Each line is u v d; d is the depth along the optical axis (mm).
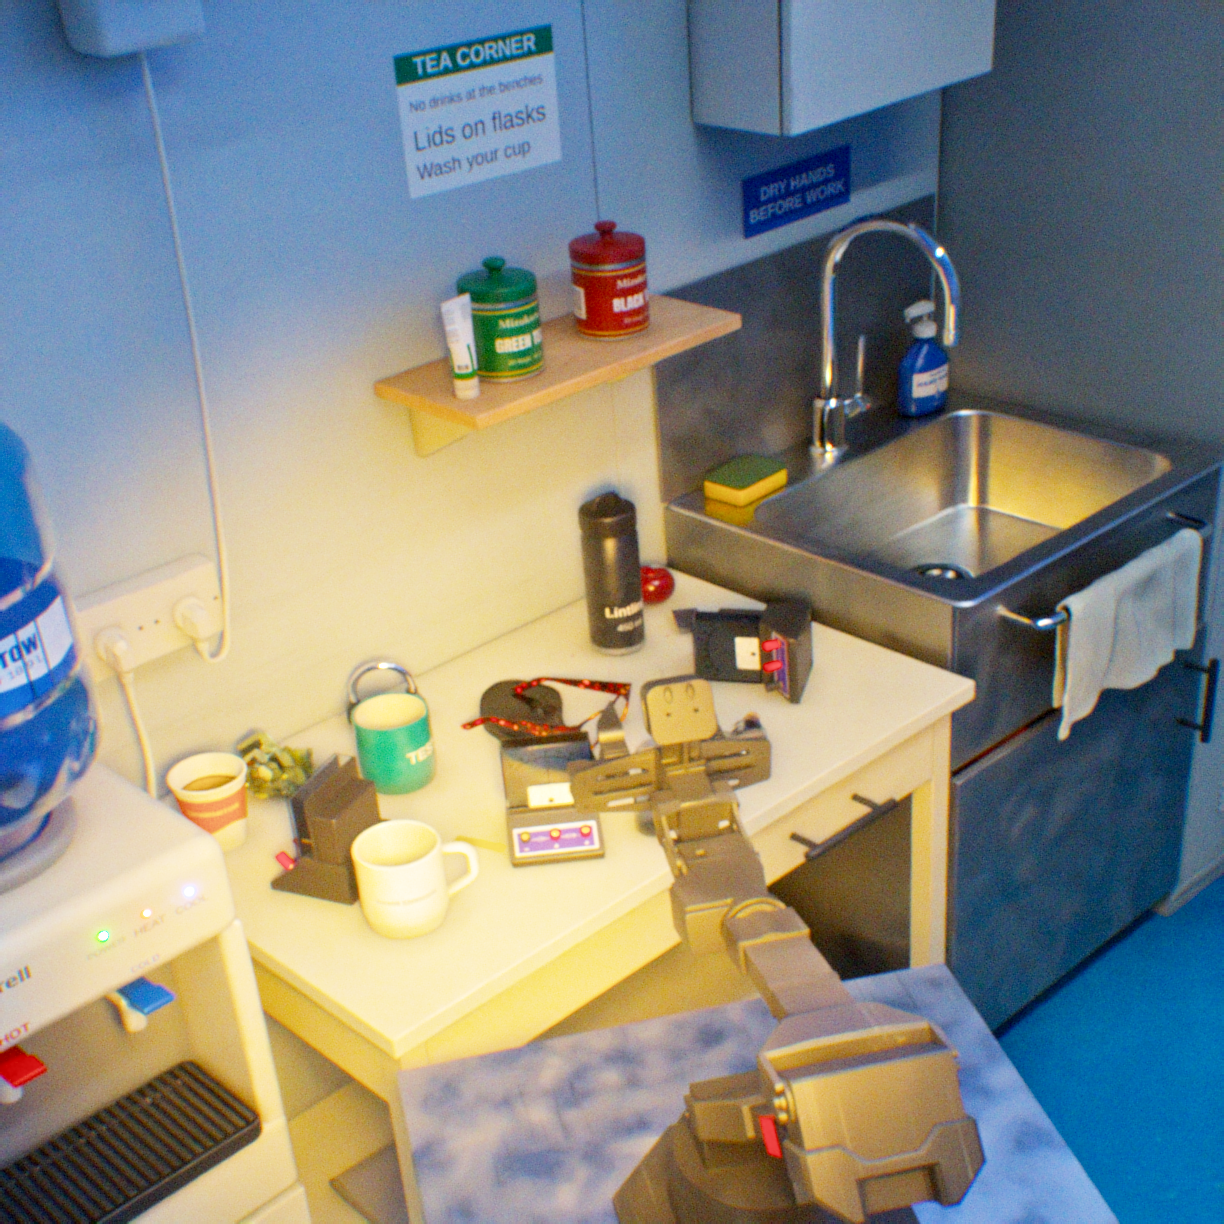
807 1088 966
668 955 2447
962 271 2521
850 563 2133
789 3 1958
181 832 1546
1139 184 2276
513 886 1745
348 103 1800
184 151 1697
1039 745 2258
